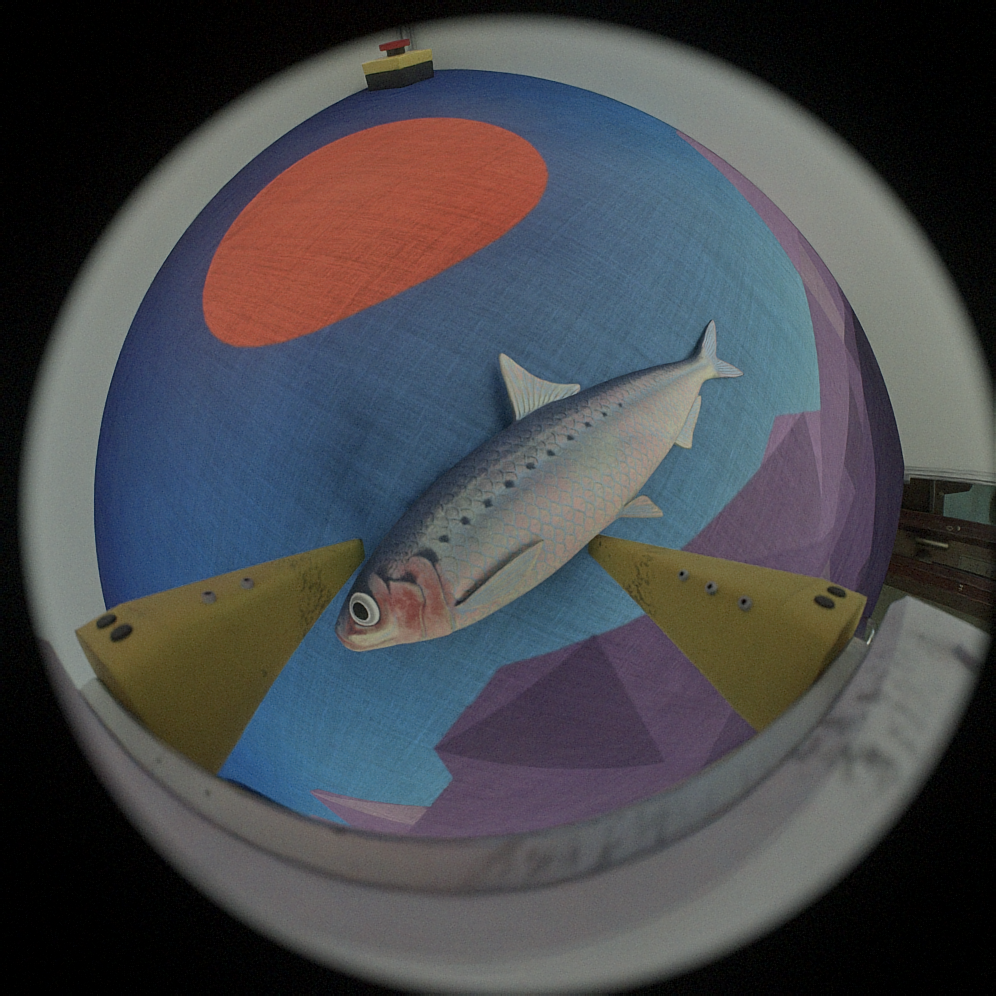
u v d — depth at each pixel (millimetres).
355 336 94
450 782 131
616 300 102
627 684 129
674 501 117
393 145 68
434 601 74
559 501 78
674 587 56
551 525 78
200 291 69
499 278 97
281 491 99
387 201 81
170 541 91
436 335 98
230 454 93
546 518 77
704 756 159
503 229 92
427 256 91
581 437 83
